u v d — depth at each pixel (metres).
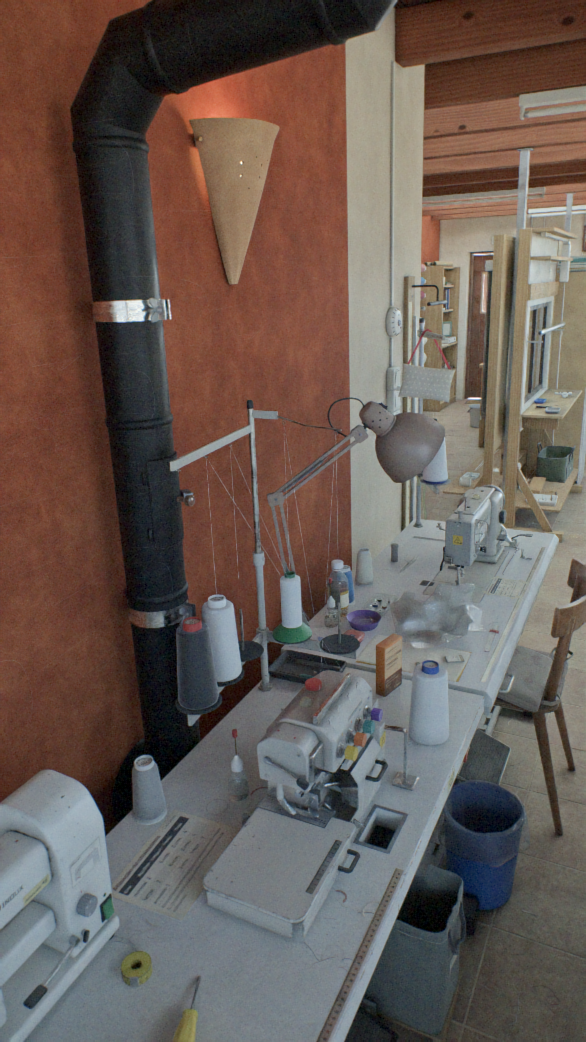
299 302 2.123
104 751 1.532
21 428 1.237
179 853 1.246
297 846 1.194
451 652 1.885
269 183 1.895
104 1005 0.987
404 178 2.815
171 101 1.502
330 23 0.978
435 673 1.486
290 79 1.936
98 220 1.203
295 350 2.133
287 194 1.988
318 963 1.038
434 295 9.268
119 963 1.048
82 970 1.027
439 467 2.510
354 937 1.077
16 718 1.298
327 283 2.283
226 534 1.889
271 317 1.982
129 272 1.229
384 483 2.992
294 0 0.968
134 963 1.036
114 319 1.247
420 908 1.777
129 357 1.269
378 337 2.745
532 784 2.530
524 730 2.833
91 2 1.276
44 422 1.282
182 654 1.348
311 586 2.426
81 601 1.418
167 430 1.348
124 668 1.563
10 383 1.206
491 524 2.444
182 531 1.426
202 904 1.144
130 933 1.096
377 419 1.791
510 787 2.519
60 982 0.991
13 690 1.284
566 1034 1.695
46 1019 0.971
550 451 5.820
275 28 1.000
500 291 4.421
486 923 1.992
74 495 1.369
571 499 5.721
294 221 2.042
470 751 2.569
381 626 2.043
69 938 1.011
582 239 9.258
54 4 1.204
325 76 2.118
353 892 1.156
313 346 2.241
